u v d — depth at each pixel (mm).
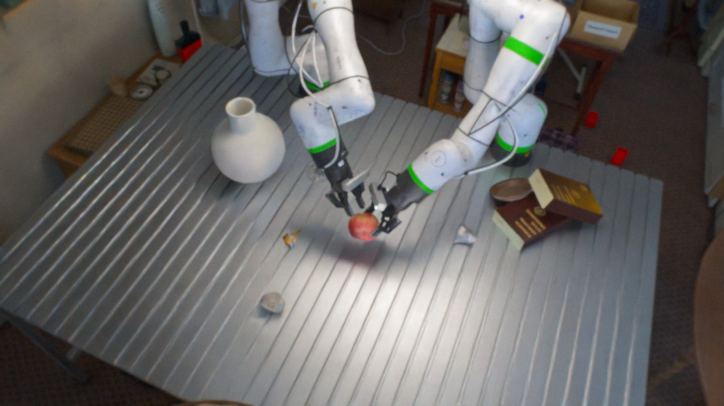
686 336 2408
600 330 1489
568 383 1401
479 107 1466
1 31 2020
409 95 3373
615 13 2636
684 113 3360
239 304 1504
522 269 1606
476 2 1464
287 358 1424
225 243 1629
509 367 1428
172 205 1712
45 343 1879
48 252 1592
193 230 1659
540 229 1640
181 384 1359
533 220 1661
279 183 1794
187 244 1622
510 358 1431
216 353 1413
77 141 2305
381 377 1390
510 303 1534
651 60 3694
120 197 1725
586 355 1442
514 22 1397
